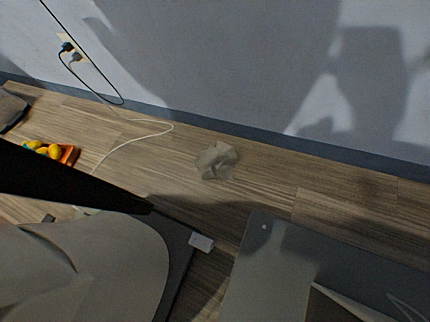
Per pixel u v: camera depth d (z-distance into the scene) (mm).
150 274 490
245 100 558
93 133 956
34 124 1087
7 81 1400
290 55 380
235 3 334
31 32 688
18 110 1106
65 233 420
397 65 321
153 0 390
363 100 406
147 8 412
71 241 396
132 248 490
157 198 718
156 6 400
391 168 568
